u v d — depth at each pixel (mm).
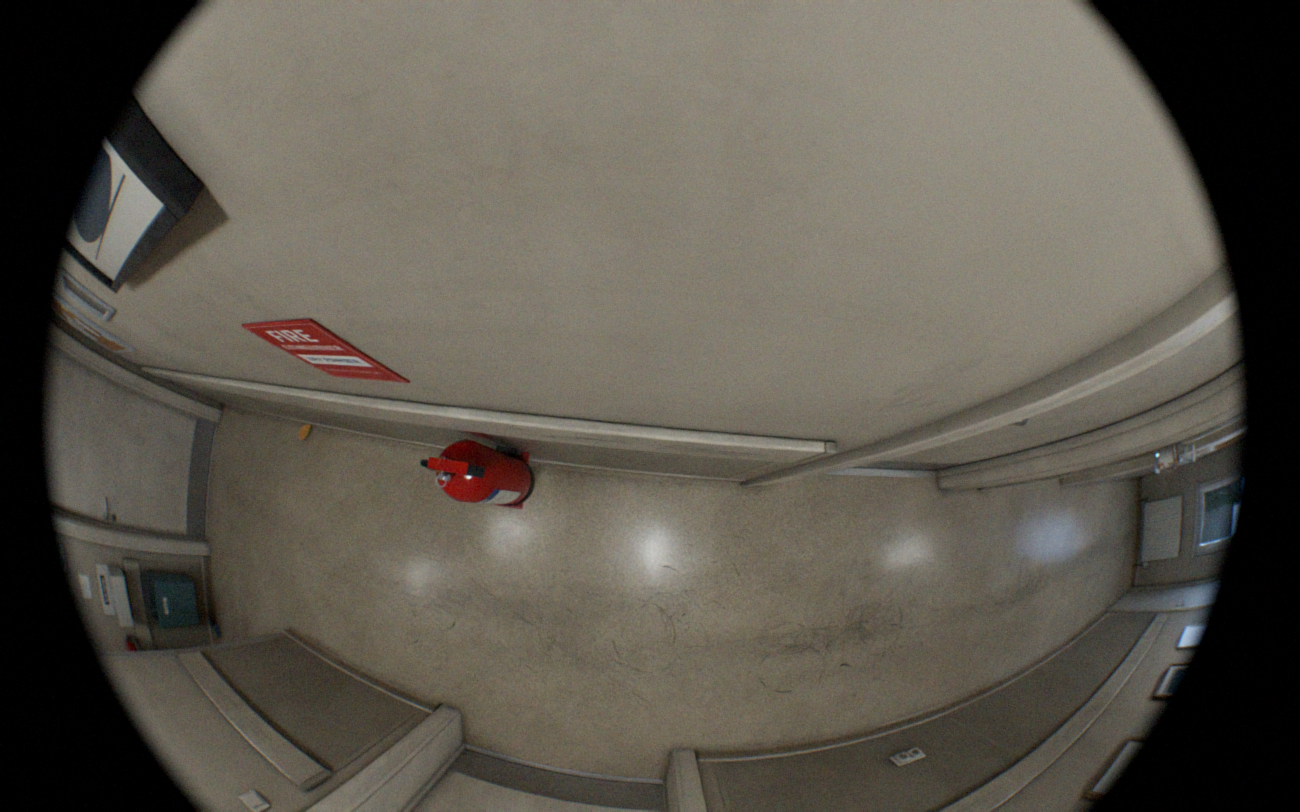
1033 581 1216
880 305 190
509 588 1318
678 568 1342
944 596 1257
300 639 1147
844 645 1234
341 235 157
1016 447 849
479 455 784
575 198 144
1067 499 1323
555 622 1286
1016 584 1227
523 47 74
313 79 60
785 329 239
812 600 1294
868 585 1299
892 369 273
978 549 1303
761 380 338
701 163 120
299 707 670
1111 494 1285
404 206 142
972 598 1239
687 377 352
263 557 1285
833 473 1423
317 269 187
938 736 847
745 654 1245
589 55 78
